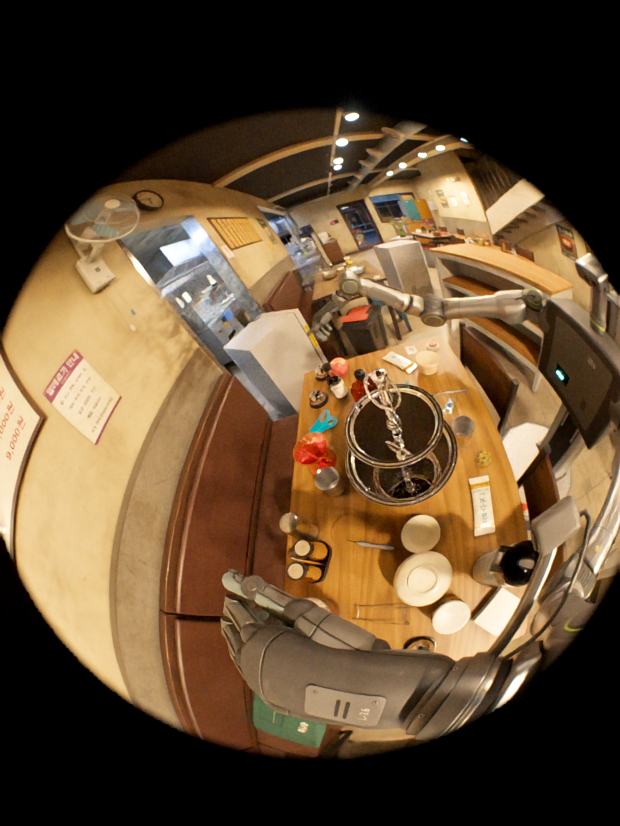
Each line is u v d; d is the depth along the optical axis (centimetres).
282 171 139.0
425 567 33.0
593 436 21.6
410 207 368.7
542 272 54.8
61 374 30.7
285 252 294.4
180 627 41.2
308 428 87.0
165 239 165.6
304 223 494.5
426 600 29.7
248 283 160.1
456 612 26.2
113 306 49.2
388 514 56.2
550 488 28.1
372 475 55.9
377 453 44.4
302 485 73.4
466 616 24.3
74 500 32.0
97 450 44.9
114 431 52.8
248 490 101.8
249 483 103.9
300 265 294.4
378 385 37.4
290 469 114.8
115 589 32.5
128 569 41.6
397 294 63.5
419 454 39.1
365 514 59.1
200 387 98.0
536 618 7.1
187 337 92.8
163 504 65.9
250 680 6.0
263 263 198.6
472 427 52.4
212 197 105.7
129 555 44.6
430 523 48.5
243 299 162.9
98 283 35.6
